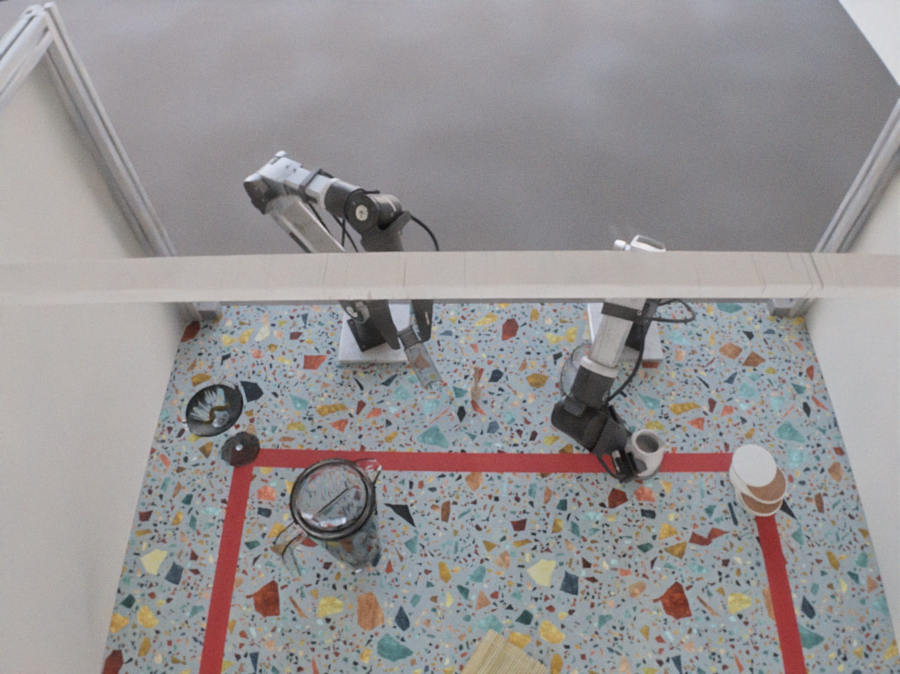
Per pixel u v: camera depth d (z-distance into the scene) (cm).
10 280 51.0
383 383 132.6
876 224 109.2
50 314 93.2
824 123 290.1
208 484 121.2
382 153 283.6
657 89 305.4
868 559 107.8
